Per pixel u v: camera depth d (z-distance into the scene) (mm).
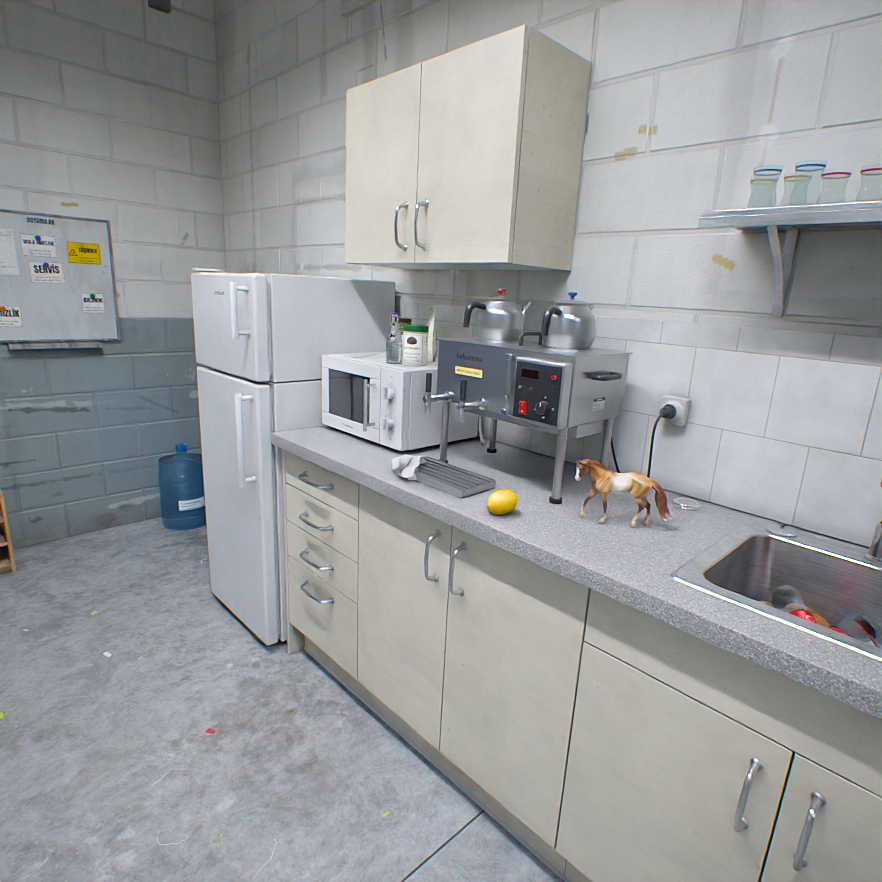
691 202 1424
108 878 1345
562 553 1148
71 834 1447
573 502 1443
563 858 1393
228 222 3280
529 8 1672
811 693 869
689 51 1375
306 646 2242
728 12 1301
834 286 1234
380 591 1689
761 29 1260
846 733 842
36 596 2517
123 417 3173
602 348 1653
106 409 3103
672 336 1499
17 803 1523
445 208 1626
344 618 1866
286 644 2280
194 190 3170
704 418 1470
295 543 2040
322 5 2370
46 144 2668
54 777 1611
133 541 3100
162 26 2887
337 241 2536
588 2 1539
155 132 2973
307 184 2641
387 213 1810
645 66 1455
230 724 1847
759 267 1335
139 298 3097
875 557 1174
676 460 1540
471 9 1824
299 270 2800
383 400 1794
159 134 2988
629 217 1546
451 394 1594
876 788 823
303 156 2634
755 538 1291
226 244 3339
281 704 1950
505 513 1324
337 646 1928
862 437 1228
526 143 1444
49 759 1670
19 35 2513
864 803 837
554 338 1423
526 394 1377
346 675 2044
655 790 1098
